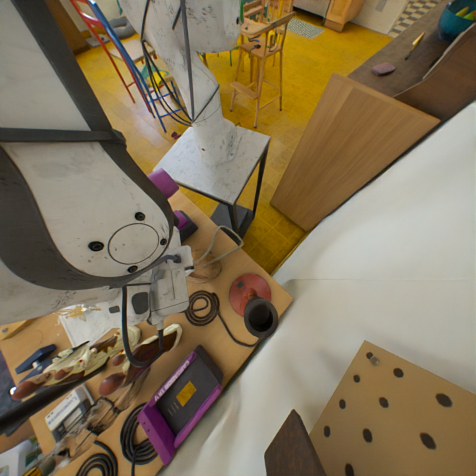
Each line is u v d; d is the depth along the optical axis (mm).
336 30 2697
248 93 1596
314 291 371
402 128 601
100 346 285
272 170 1625
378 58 735
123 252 95
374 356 132
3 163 58
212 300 401
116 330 377
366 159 741
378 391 112
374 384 117
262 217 1432
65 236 74
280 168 1634
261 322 178
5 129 53
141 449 299
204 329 378
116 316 197
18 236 66
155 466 298
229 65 2326
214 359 357
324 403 156
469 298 126
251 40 1450
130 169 95
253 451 180
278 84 2156
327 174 916
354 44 2541
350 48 2496
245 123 1878
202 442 276
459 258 156
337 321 230
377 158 710
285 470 90
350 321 209
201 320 381
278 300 400
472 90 464
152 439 258
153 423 268
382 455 88
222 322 374
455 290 138
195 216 486
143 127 1856
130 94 1930
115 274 99
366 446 96
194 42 284
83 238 78
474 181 219
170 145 1752
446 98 505
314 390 175
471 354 103
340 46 2518
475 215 177
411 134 594
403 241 245
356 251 351
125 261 98
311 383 186
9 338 368
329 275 370
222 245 453
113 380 192
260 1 1323
